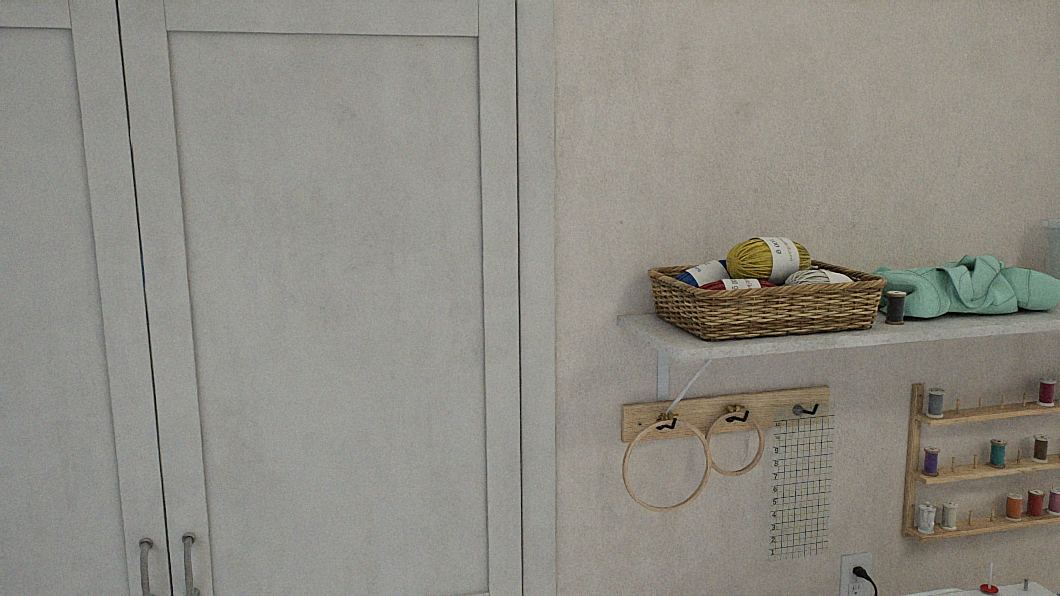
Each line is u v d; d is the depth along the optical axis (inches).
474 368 61.38
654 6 60.55
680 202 63.66
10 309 53.15
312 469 59.69
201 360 56.53
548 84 59.17
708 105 62.87
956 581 76.68
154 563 57.77
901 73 66.41
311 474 59.73
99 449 55.91
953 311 62.14
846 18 64.43
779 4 62.89
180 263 54.85
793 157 65.35
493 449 62.50
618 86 60.90
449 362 60.83
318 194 56.55
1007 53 68.47
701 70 62.26
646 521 67.69
